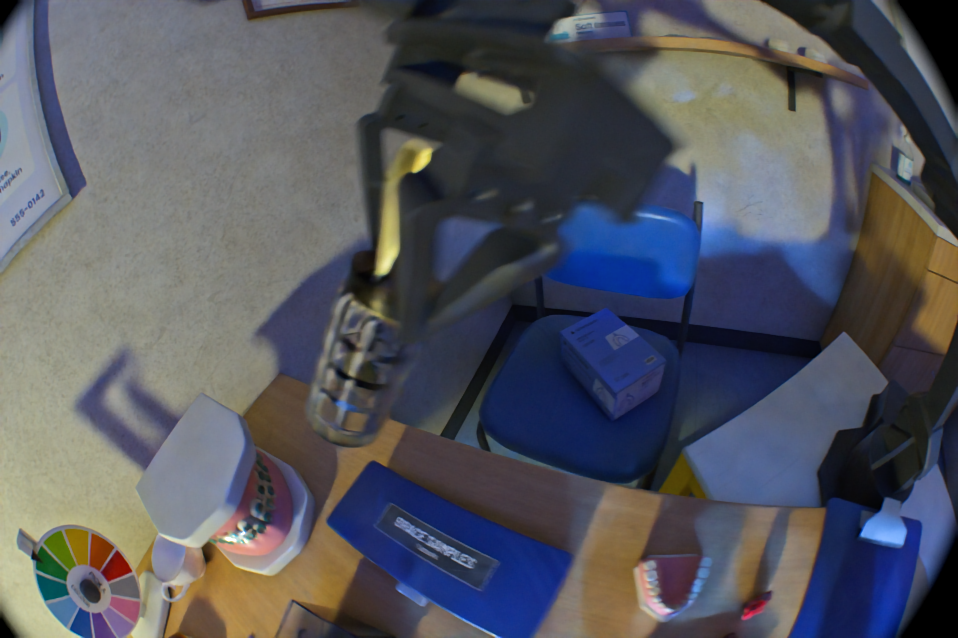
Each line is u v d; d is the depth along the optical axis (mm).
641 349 598
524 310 1590
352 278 139
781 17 313
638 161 56
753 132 622
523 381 755
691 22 509
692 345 1219
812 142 503
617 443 571
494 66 85
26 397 169
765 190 708
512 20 75
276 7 407
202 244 441
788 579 135
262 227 538
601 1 595
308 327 660
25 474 138
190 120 365
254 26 393
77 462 241
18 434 143
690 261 575
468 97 72
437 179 80
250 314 540
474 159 69
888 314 379
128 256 329
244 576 291
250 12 362
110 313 312
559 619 210
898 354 337
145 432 364
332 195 666
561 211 88
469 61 91
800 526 166
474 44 61
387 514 284
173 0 228
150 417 374
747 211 790
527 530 289
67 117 168
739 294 983
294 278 617
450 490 346
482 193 77
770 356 1016
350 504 300
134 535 307
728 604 155
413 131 137
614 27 533
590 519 277
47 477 179
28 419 167
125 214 312
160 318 390
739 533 201
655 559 208
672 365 654
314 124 586
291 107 528
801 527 164
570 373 732
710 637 139
